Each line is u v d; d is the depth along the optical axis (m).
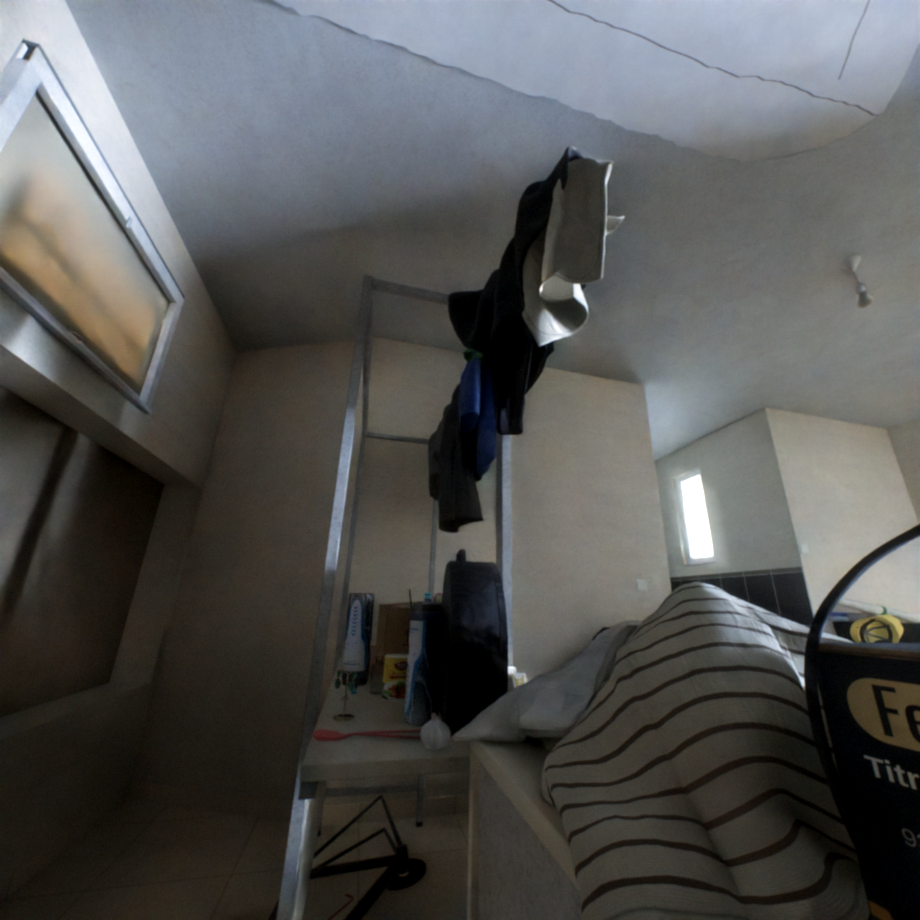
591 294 2.284
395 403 2.590
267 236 1.984
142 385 1.826
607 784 0.325
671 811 0.283
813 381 3.057
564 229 0.823
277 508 2.432
